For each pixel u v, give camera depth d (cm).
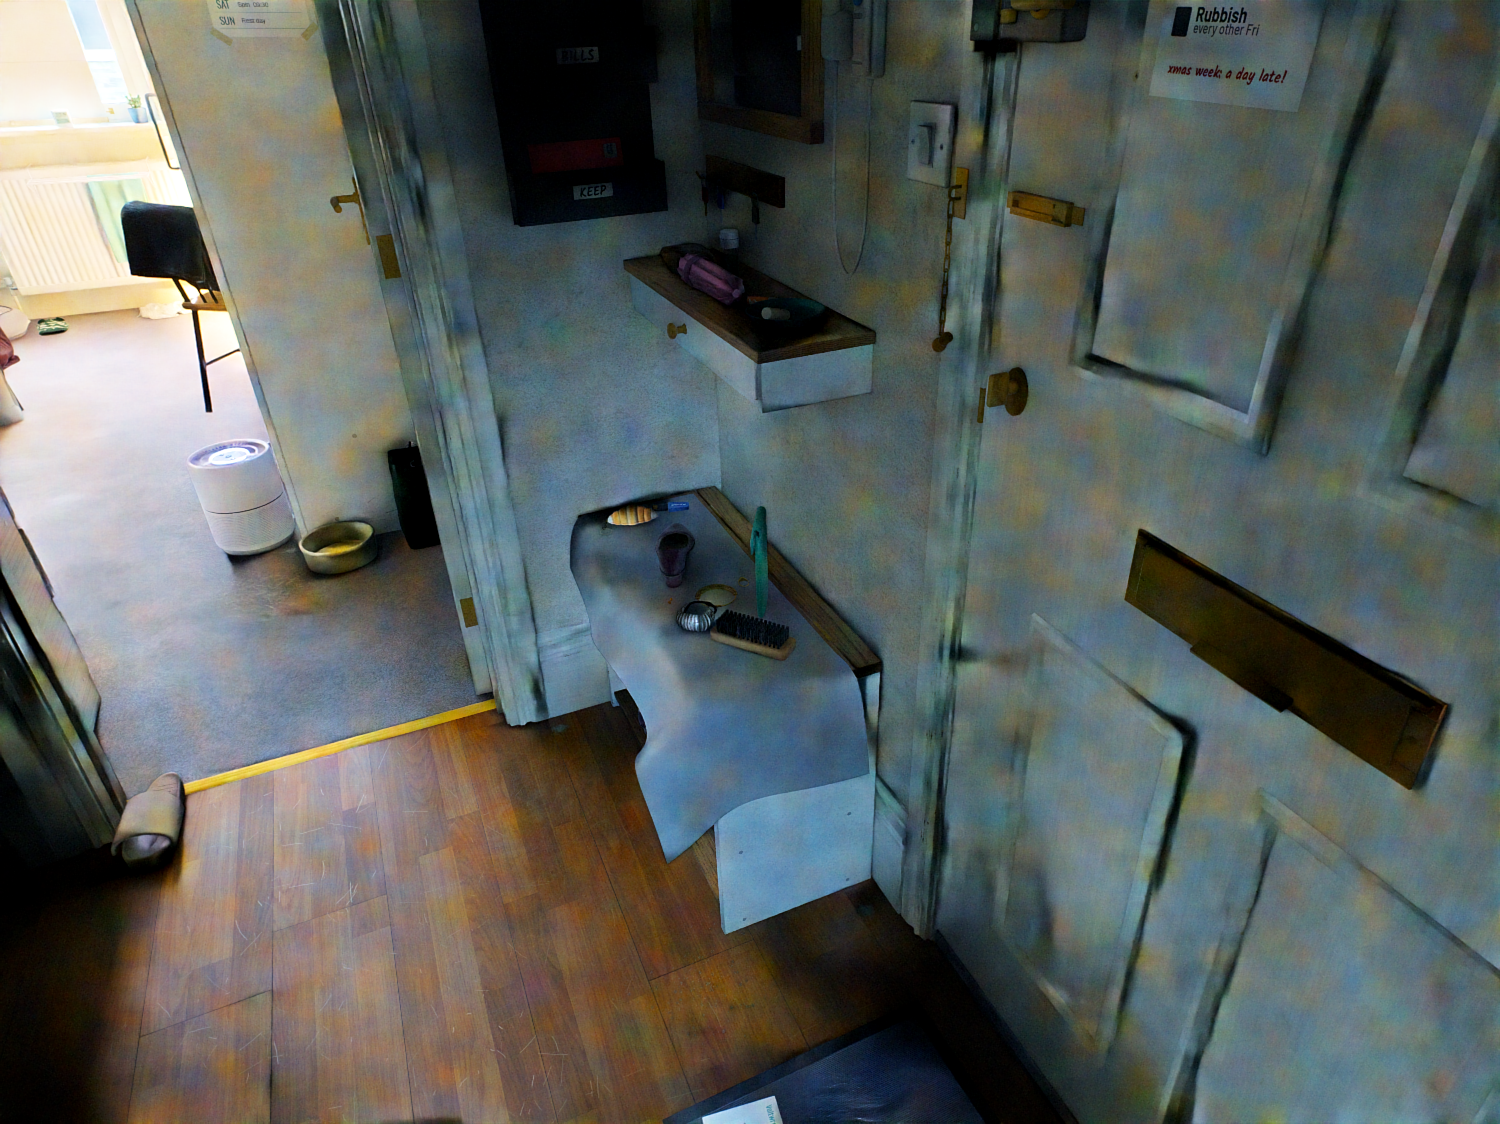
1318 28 67.9
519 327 177.4
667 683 148.9
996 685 125.6
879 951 162.6
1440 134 62.3
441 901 175.1
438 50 152.6
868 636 158.6
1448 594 68.5
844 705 147.8
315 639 250.2
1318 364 73.4
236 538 284.9
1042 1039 136.6
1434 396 66.2
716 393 199.9
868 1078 143.3
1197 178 79.5
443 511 201.2
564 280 176.7
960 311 111.6
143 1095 146.5
